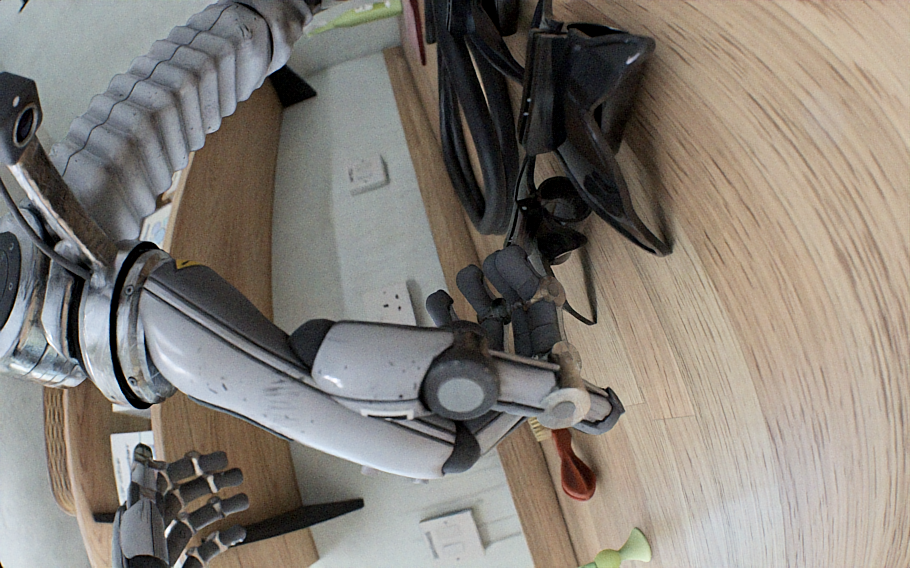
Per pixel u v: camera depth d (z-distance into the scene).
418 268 0.636
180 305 0.075
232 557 0.239
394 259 0.646
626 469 0.187
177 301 0.075
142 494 0.098
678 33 0.068
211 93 0.123
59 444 0.213
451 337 0.097
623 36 0.064
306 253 0.660
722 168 0.074
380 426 0.089
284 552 0.339
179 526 0.137
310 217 0.698
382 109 0.841
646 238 0.104
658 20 0.072
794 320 0.059
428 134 0.760
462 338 0.099
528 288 0.151
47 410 0.228
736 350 0.084
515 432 0.493
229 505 0.183
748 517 0.074
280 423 0.083
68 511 0.173
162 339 0.070
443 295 0.179
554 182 0.166
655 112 0.094
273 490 0.395
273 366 0.082
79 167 0.063
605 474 0.228
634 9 0.079
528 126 0.107
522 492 0.453
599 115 0.097
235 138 0.553
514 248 0.155
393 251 0.653
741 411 0.083
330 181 0.738
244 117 0.600
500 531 0.443
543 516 0.434
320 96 0.897
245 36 0.123
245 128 0.603
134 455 0.119
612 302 0.168
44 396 0.234
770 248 0.064
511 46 0.186
